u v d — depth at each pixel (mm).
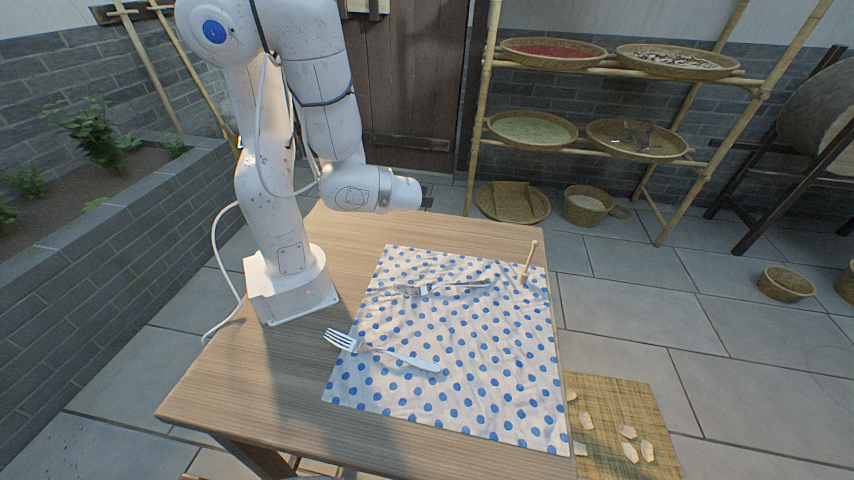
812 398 1225
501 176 2316
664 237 1800
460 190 2262
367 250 732
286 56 359
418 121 2175
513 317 603
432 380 509
